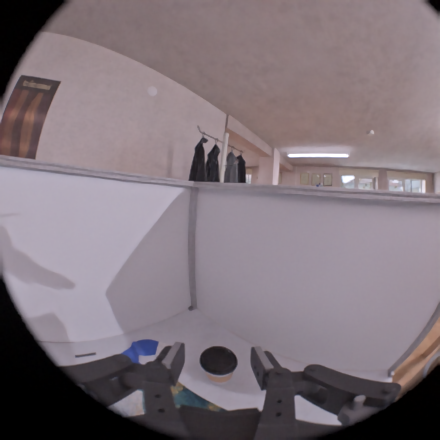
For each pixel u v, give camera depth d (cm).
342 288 24.1
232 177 117.9
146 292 35.2
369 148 183.3
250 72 88.1
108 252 27.1
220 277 44.2
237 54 70.6
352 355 15.7
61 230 15.8
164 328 33.8
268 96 117.1
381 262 20.1
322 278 27.2
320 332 23.8
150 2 20.8
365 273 21.8
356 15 22.7
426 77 27.0
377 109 91.2
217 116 145.3
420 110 58.4
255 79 95.7
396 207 19.9
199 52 67.2
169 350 5.0
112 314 22.3
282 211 34.7
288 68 78.9
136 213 35.8
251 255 38.4
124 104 65.9
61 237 15.4
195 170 90.1
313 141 208.7
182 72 85.5
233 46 63.6
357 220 24.8
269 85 101.4
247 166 486.5
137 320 29.1
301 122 157.1
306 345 24.6
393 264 18.3
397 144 137.2
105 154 61.6
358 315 19.8
